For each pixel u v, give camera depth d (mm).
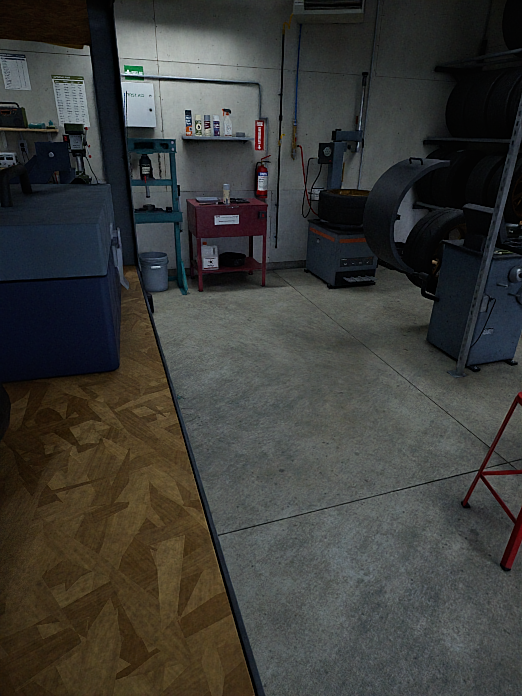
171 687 210
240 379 3167
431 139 5516
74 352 457
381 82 5143
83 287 432
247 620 1608
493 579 1781
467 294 3286
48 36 1108
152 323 606
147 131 4592
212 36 4424
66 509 306
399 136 5489
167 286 4920
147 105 4382
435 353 3620
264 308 4450
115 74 724
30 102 4183
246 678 214
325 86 4965
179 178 4882
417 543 1929
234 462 2373
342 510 2088
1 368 444
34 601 246
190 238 5107
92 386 451
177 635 231
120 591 252
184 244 5202
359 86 5083
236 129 4857
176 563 270
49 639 228
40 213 449
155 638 230
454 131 5076
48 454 356
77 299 436
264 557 1848
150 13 4189
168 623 237
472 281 3225
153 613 241
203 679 213
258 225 4762
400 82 5213
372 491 2204
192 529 293
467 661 1500
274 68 4723
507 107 4308
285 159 5162
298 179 5311
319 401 2931
